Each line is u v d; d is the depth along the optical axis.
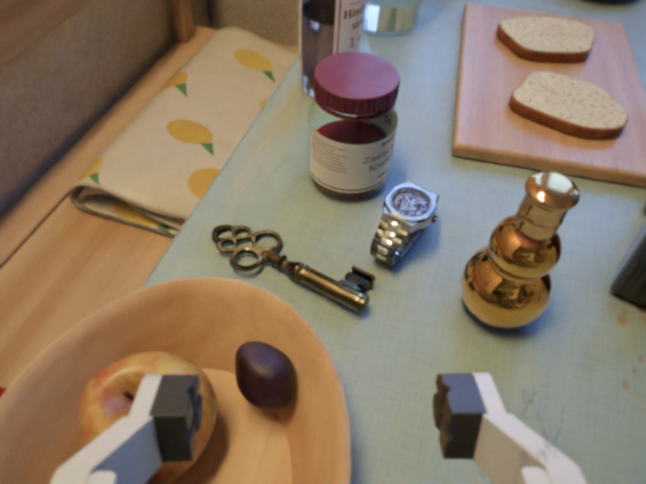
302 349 0.321
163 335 0.344
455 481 0.326
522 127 0.533
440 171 0.509
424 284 0.422
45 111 0.888
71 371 0.314
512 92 0.549
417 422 0.349
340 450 0.275
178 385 0.147
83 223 0.832
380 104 0.408
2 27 0.693
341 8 0.494
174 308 0.341
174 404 0.141
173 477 0.282
